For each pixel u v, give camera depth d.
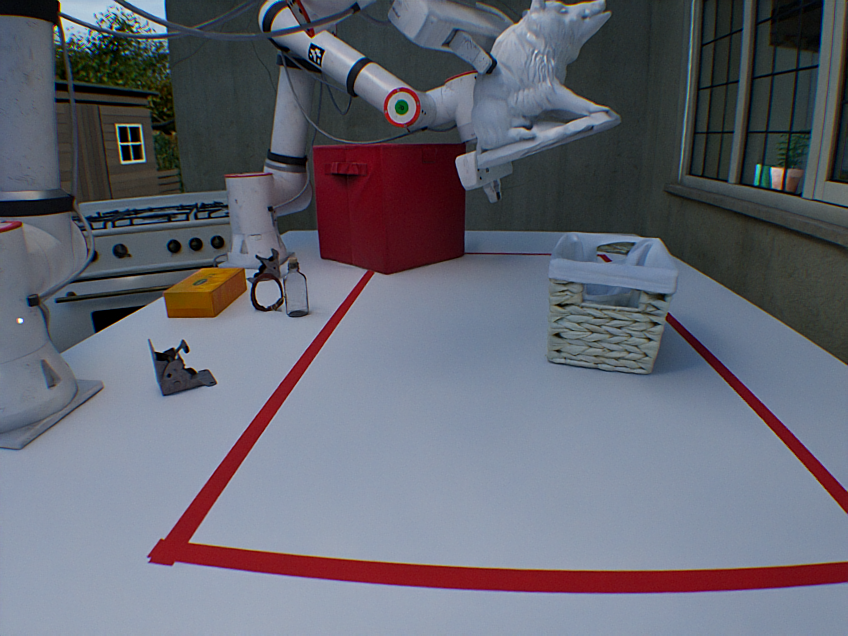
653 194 2.098
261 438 0.510
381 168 1.047
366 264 1.171
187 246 1.832
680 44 1.727
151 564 0.346
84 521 0.384
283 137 1.244
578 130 0.495
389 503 0.416
